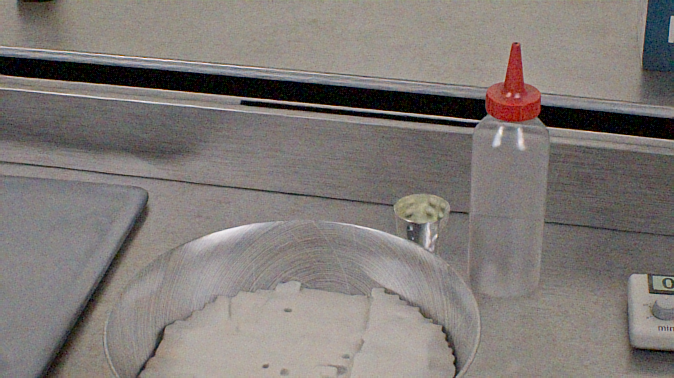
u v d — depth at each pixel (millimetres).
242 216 1226
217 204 1245
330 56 1302
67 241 1172
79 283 1107
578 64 1281
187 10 1411
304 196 1256
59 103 1271
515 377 1013
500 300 1103
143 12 1409
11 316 1073
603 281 1125
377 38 1339
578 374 1014
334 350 945
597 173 1172
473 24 1368
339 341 955
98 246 1157
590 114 1201
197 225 1213
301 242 1014
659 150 1150
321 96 1238
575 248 1171
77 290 1098
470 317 913
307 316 984
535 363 1028
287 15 1394
